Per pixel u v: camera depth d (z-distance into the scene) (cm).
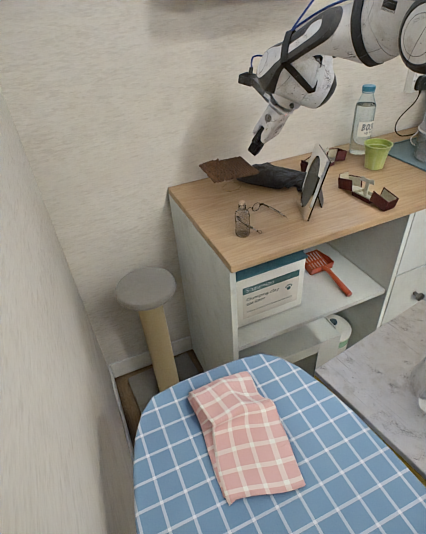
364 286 131.5
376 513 45.9
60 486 37.8
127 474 102.6
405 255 121.0
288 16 113.5
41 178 111.1
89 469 54.6
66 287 103.0
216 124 123.7
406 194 112.6
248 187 124.0
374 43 60.6
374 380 76.2
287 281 116.9
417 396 72.1
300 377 62.5
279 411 57.9
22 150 100.5
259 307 118.5
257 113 127.3
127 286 124.5
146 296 119.8
